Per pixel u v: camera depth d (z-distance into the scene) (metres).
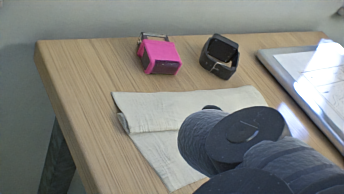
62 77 0.393
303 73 0.606
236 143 0.088
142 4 0.496
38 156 0.693
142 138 0.378
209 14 0.600
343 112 0.565
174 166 0.369
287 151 0.077
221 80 0.524
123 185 0.328
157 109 0.407
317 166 0.069
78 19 0.457
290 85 0.564
